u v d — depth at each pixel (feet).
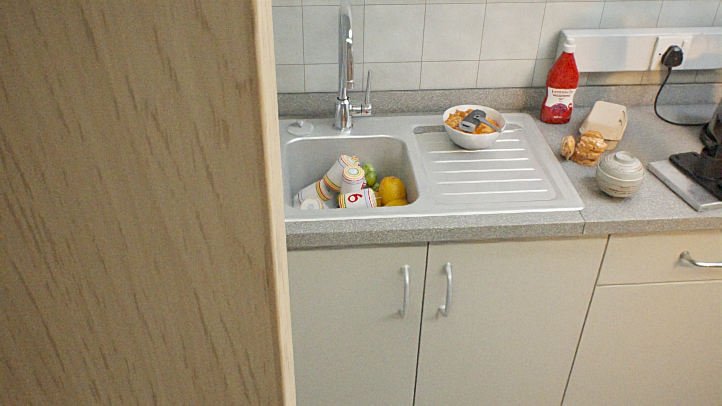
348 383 5.598
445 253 4.878
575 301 5.268
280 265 0.586
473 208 4.814
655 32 5.655
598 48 5.658
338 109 5.580
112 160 0.471
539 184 5.112
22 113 0.446
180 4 0.412
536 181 5.145
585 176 5.186
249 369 0.601
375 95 5.867
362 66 5.734
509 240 4.858
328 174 5.445
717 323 5.551
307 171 5.745
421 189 5.000
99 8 0.410
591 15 5.642
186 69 0.436
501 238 4.750
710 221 4.816
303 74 5.732
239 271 0.535
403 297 5.092
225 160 0.477
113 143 0.463
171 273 0.532
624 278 5.169
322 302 5.053
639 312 5.399
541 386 5.827
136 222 0.502
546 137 5.662
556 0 5.543
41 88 0.437
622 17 5.675
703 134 5.595
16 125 0.451
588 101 6.076
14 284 0.528
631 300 5.313
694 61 5.801
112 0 0.408
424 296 5.106
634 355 5.695
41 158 0.466
